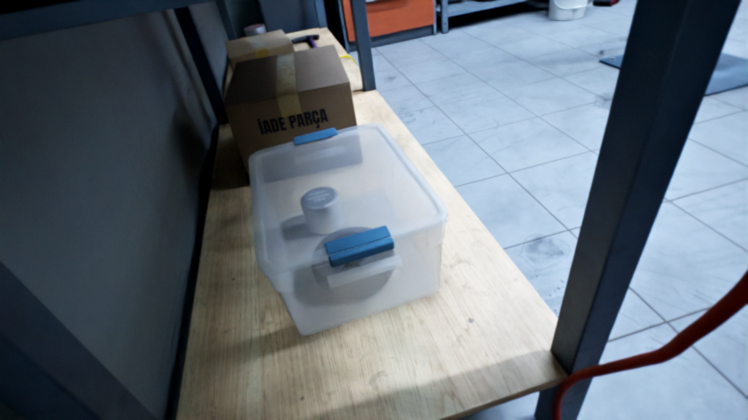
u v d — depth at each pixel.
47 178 0.461
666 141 0.315
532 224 1.048
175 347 0.672
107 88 0.672
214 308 0.698
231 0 2.597
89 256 0.502
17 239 0.393
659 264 0.889
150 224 0.700
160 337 0.630
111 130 0.647
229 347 0.628
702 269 0.863
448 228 0.784
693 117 0.308
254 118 0.909
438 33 2.644
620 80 0.318
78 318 0.452
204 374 0.596
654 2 0.273
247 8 2.645
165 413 0.585
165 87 0.986
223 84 1.867
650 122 0.301
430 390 0.530
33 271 0.403
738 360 0.700
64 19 0.211
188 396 0.570
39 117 0.476
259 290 0.718
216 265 0.788
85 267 0.488
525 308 0.613
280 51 1.422
